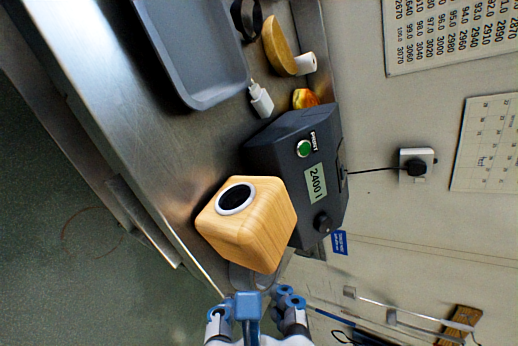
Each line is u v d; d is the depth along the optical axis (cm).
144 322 99.5
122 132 17.8
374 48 46.9
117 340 87.9
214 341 14.5
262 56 37.6
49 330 67.7
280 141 28.3
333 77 56.4
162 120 21.1
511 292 59.9
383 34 44.3
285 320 17.2
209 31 25.9
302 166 31.5
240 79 29.1
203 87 25.4
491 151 43.9
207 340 16.3
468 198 53.1
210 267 27.1
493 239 54.8
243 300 11.4
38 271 66.2
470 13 34.1
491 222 52.7
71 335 73.3
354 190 74.3
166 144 21.6
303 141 28.9
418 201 62.5
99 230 83.8
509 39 32.9
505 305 63.7
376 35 45.2
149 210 22.3
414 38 41.2
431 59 41.6
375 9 42.4
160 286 108.0
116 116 17.3
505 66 35.5
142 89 19.2
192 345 125.6
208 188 26.9
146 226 29.1
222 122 28.9
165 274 110.9
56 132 58.3
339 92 57.9
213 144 27.5
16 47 49.5
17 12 12.9
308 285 138.9
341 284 115.5
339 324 150.6
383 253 83.6
